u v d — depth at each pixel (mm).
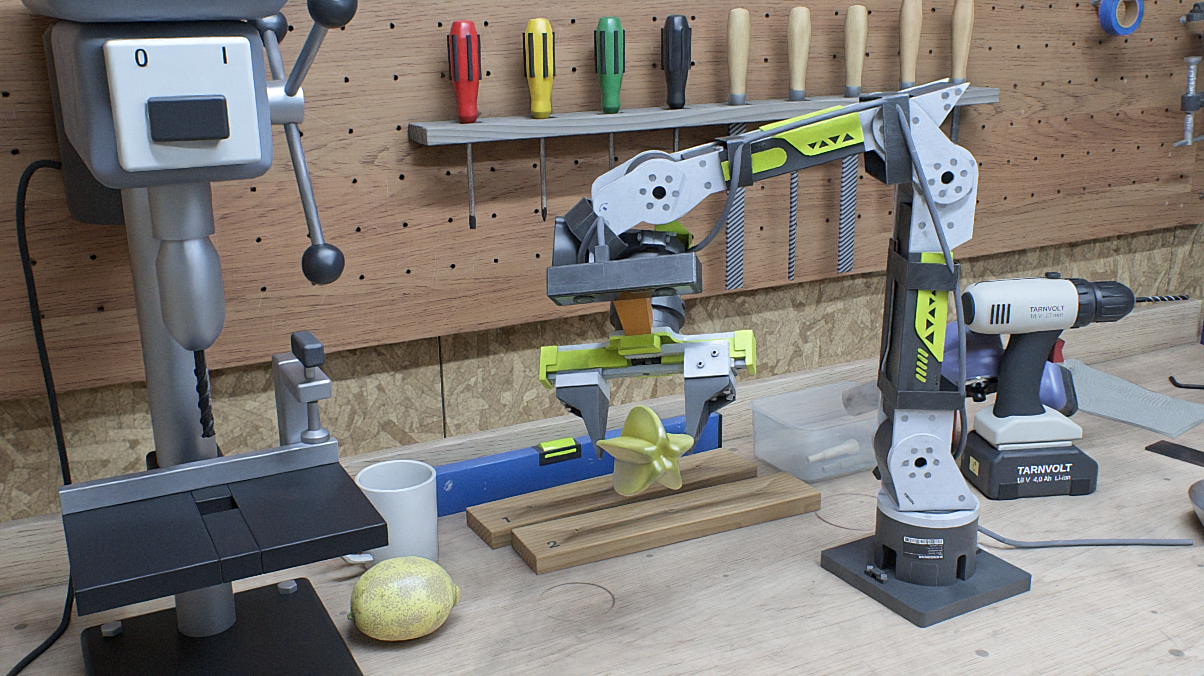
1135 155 1690
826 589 1120
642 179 987
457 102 1172
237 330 1163
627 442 905
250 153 716
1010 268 1672
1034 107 1578
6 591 1134
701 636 1041
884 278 1570
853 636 1038
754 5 1341
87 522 824
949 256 1007
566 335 1368
